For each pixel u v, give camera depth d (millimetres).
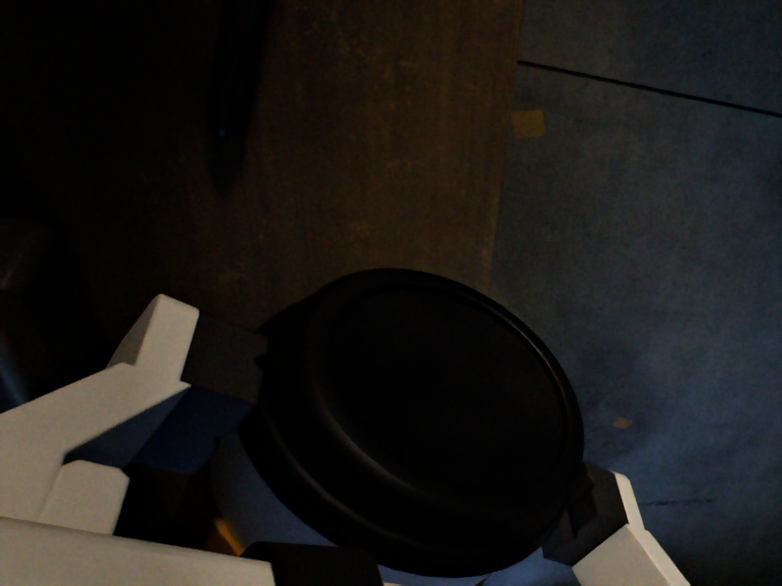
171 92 229
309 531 105
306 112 245
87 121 228
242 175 255
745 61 1175
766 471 2203
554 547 144
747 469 2159
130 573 61
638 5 1058
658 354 1649
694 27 1108
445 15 236
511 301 1403
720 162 1307
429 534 108
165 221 259
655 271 1457
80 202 245
